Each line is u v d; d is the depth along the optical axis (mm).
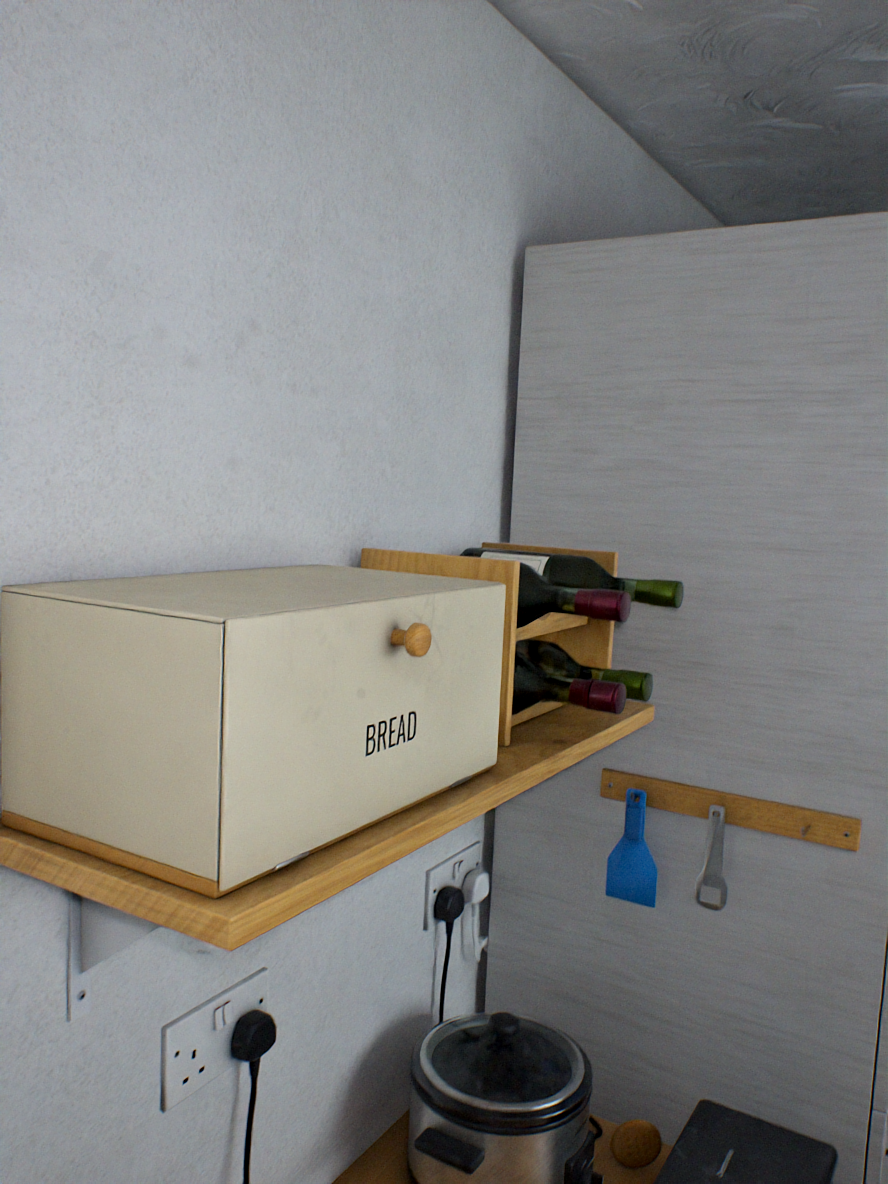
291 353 1002
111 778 671
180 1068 949
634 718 1216
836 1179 1242
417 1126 1173
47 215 745
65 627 686
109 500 821
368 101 1071
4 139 709
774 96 1520
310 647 678
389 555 1094
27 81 721
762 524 1234
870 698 1182
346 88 1037
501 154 1334
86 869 669
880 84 1460
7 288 723
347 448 1098
